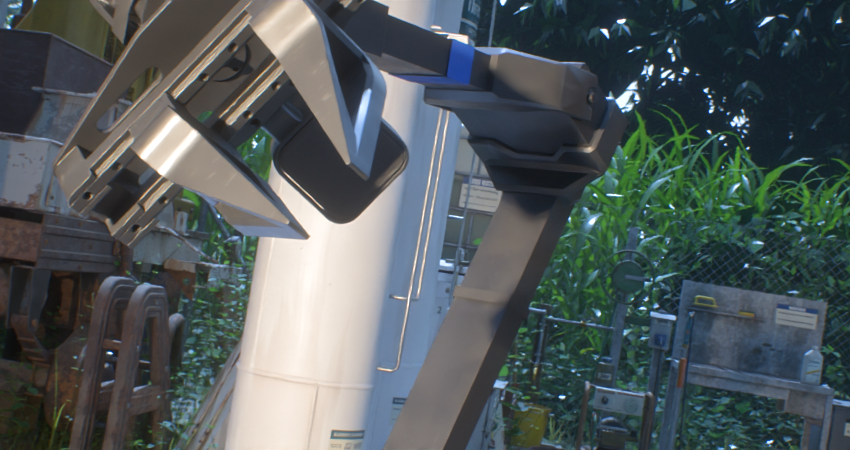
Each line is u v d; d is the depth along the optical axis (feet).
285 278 6.859
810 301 27.909
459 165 27.724
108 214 1.627
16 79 20.590
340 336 6.849
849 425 26.354
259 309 6.931
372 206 6.908
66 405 17.312
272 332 6.860
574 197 2.697
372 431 9.128
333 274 6.830
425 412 2.521
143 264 20.270
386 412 9.171
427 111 9.228
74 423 16.476
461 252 11.006
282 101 1.701
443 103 2.584
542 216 2.660
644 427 27.919
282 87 1.619
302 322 6.814
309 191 1.837
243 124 1.607
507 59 2.441
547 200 2.679
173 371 20.889
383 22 2.186
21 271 16.870
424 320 9.349
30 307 16.626
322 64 1.405
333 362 6.837
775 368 27.915
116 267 19.438
